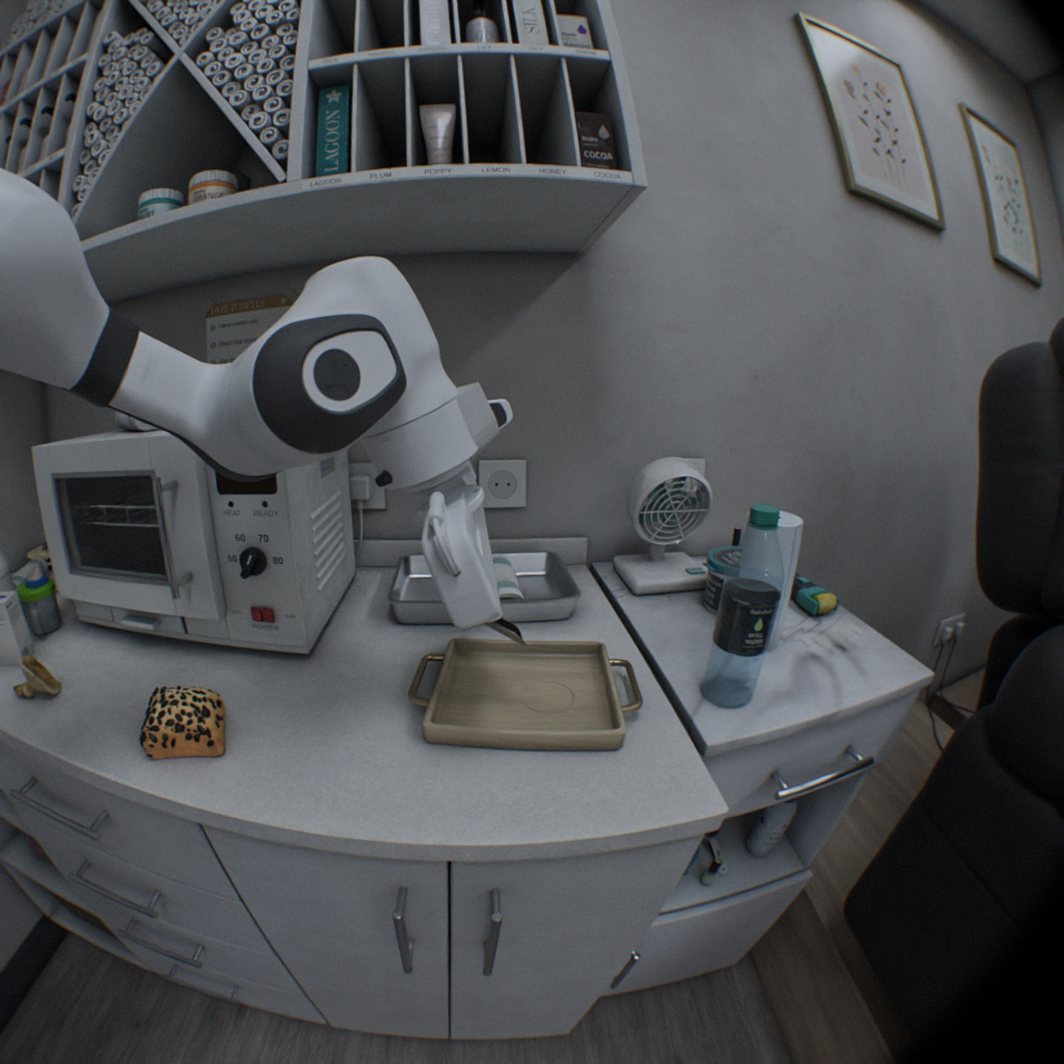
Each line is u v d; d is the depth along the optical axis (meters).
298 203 0.491
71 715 0.376
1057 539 0.192
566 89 0.415
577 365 0.772
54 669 0.453
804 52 0.550
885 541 0.772
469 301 0.766
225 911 0.360
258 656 0.547
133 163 0.510
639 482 0.693
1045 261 0.498
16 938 0.413
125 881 0.378
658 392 0.768
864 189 0.598
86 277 0.223
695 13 0.574
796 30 0.535
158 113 0.479
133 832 0.340
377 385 0.294
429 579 0.791
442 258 0.754
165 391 0.313
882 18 0.446
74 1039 0.292
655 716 0.400
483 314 0.768
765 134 0.629
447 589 0.320
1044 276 0.513
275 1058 0.407
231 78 0.449
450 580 0.318
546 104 0.522
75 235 0.197
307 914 0.340
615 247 0.723
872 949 0.226
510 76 0.431
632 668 0.454
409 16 0.421
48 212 0.166
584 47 0.420
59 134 0.475
